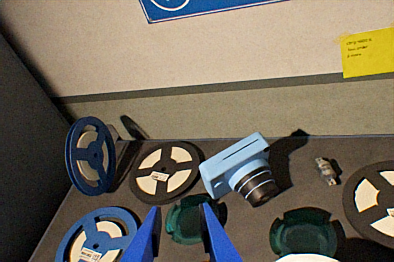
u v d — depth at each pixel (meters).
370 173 0.595
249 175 0.596
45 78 0.812
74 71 0.771
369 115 0.663
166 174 0.735
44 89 0.844
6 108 0.723
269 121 0.739
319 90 0.648
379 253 0.512
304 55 0.601
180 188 0.696
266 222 0.602
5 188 0.712
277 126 0.744
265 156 0.620
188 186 0.694
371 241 0.526
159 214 0.153
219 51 0.637
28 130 0.774
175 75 0.707
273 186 0.594
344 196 0.578
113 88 0.781
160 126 0.841
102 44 0.693
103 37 0.679
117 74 0.745
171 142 0.806
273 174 0.673
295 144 0.711
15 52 0.771
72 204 0.775
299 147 0.703
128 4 0.610
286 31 0.575
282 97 0.682
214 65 0.664
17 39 0.740
